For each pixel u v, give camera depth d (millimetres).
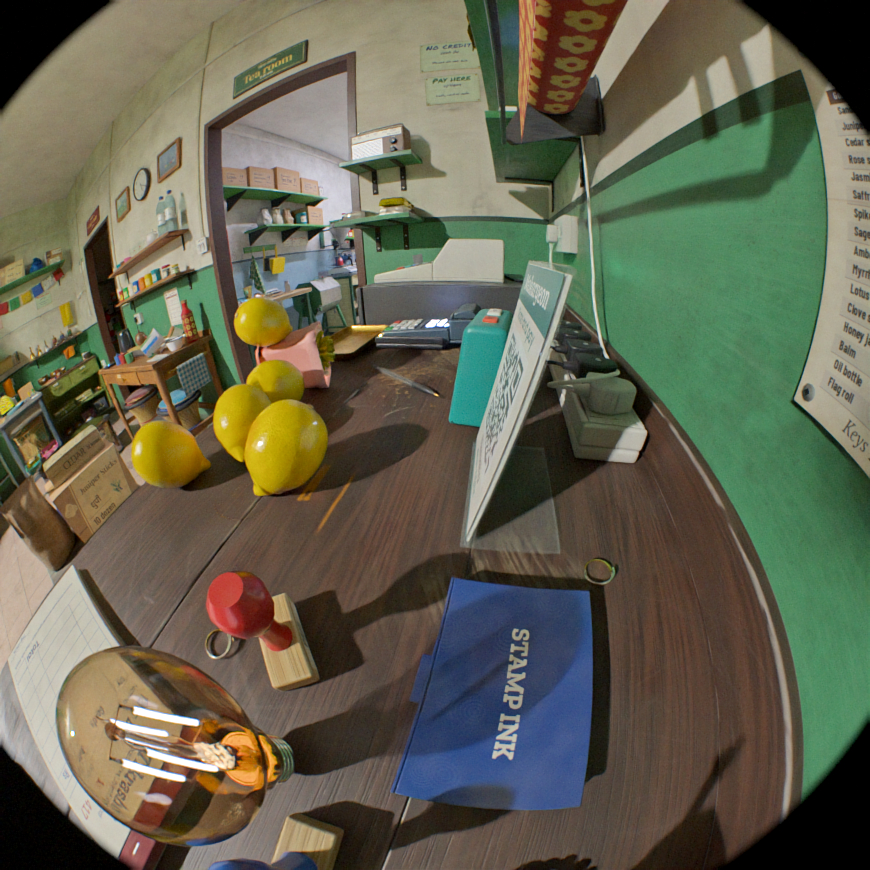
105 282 2043
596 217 381
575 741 65
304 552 173
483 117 696
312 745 76
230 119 795
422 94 671
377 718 91
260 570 159
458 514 199
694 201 129
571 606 122
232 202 1751
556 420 294
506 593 134
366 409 328
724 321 130
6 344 859
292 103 1388
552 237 573
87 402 2220
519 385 131
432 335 481
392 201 824
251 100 696
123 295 1423
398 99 697
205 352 1478
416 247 1056
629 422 220
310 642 123
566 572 153
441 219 973
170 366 1293
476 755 68
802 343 62
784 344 76
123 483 769
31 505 367
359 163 788
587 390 238
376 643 125
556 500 203
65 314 1627
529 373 117
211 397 1842
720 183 91
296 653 105
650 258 229
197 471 222
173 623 115
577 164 425
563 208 620
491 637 115
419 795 53
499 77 139
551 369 389
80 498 564
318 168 2754
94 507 623
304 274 3122
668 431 192
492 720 81
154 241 1064
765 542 81
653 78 90
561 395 316
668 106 98
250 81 614
